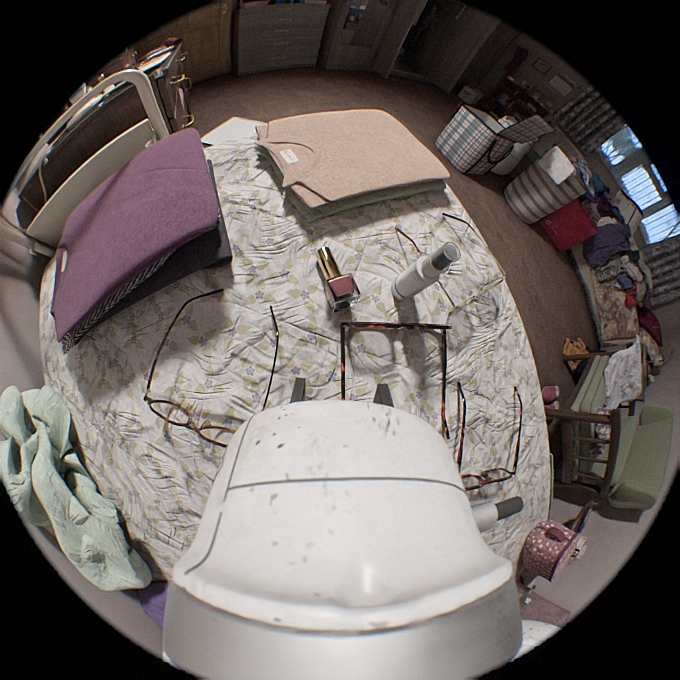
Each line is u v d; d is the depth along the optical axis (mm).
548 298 1136
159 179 164
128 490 184
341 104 1051
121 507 174
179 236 168
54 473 80
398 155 286
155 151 164
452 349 291
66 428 157
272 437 51
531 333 1047
